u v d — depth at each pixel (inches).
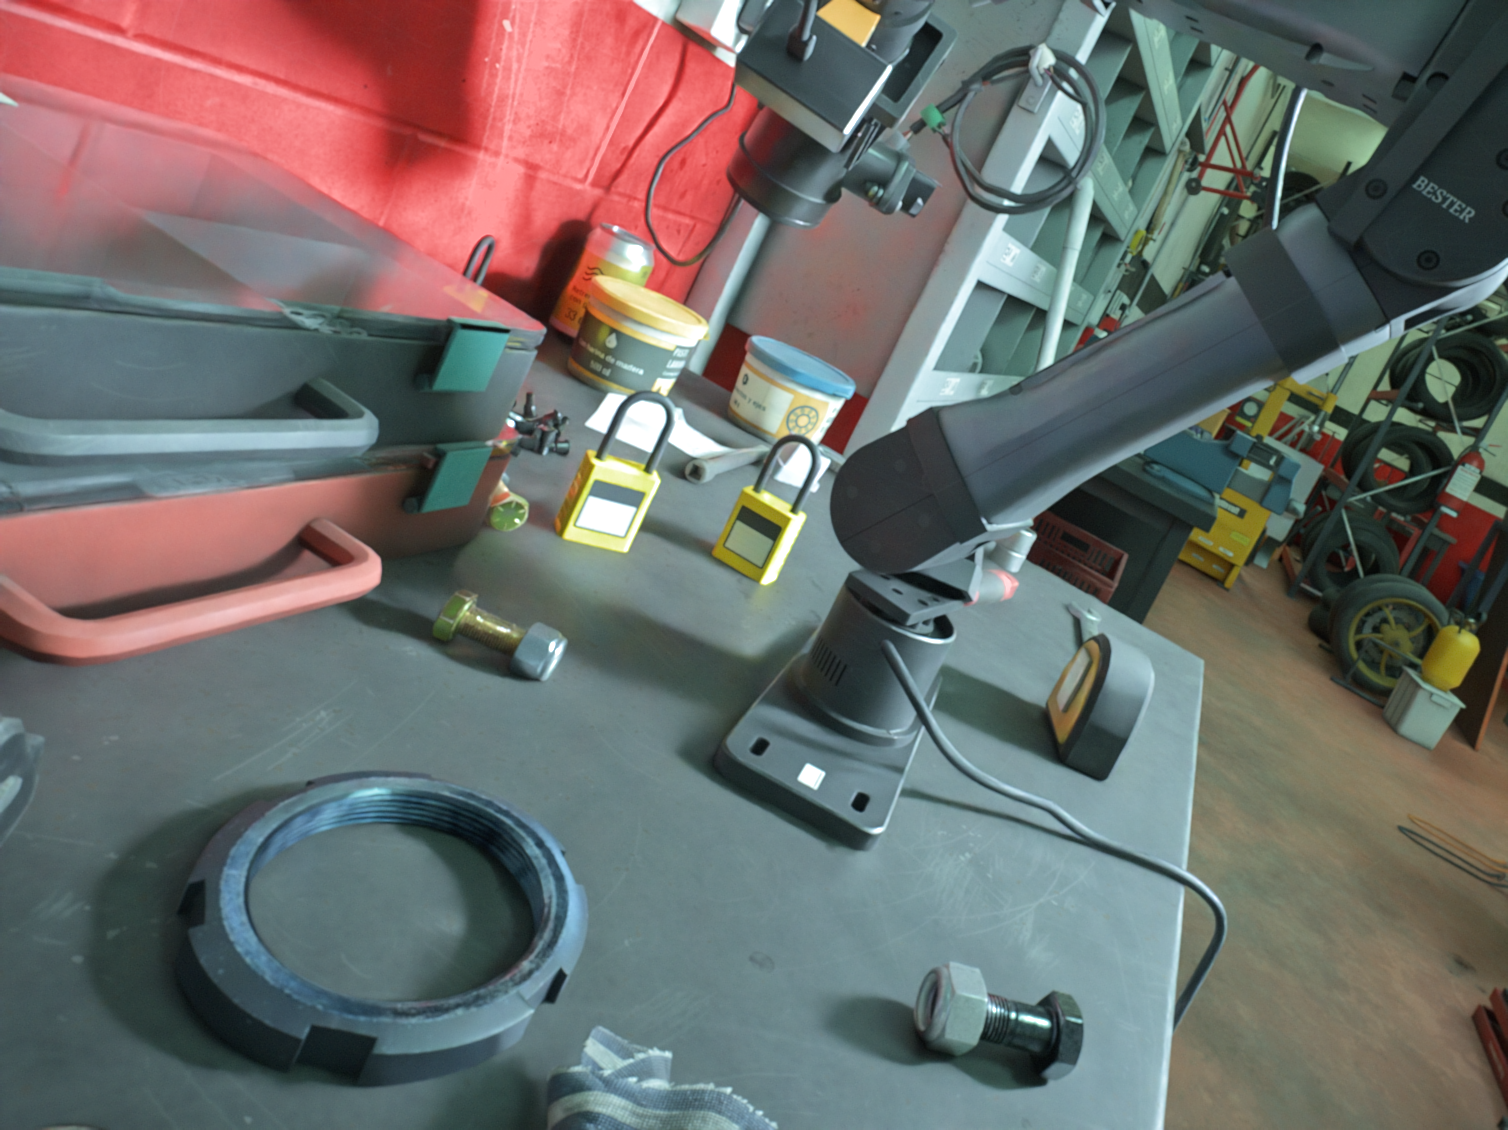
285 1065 8.75
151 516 12.59
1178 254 221.91
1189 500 79.30
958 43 44.46
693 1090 8.52
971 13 44.32
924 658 18.24
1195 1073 67.99
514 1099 9.48
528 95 32.07
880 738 18.16
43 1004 8.40
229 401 13.22
